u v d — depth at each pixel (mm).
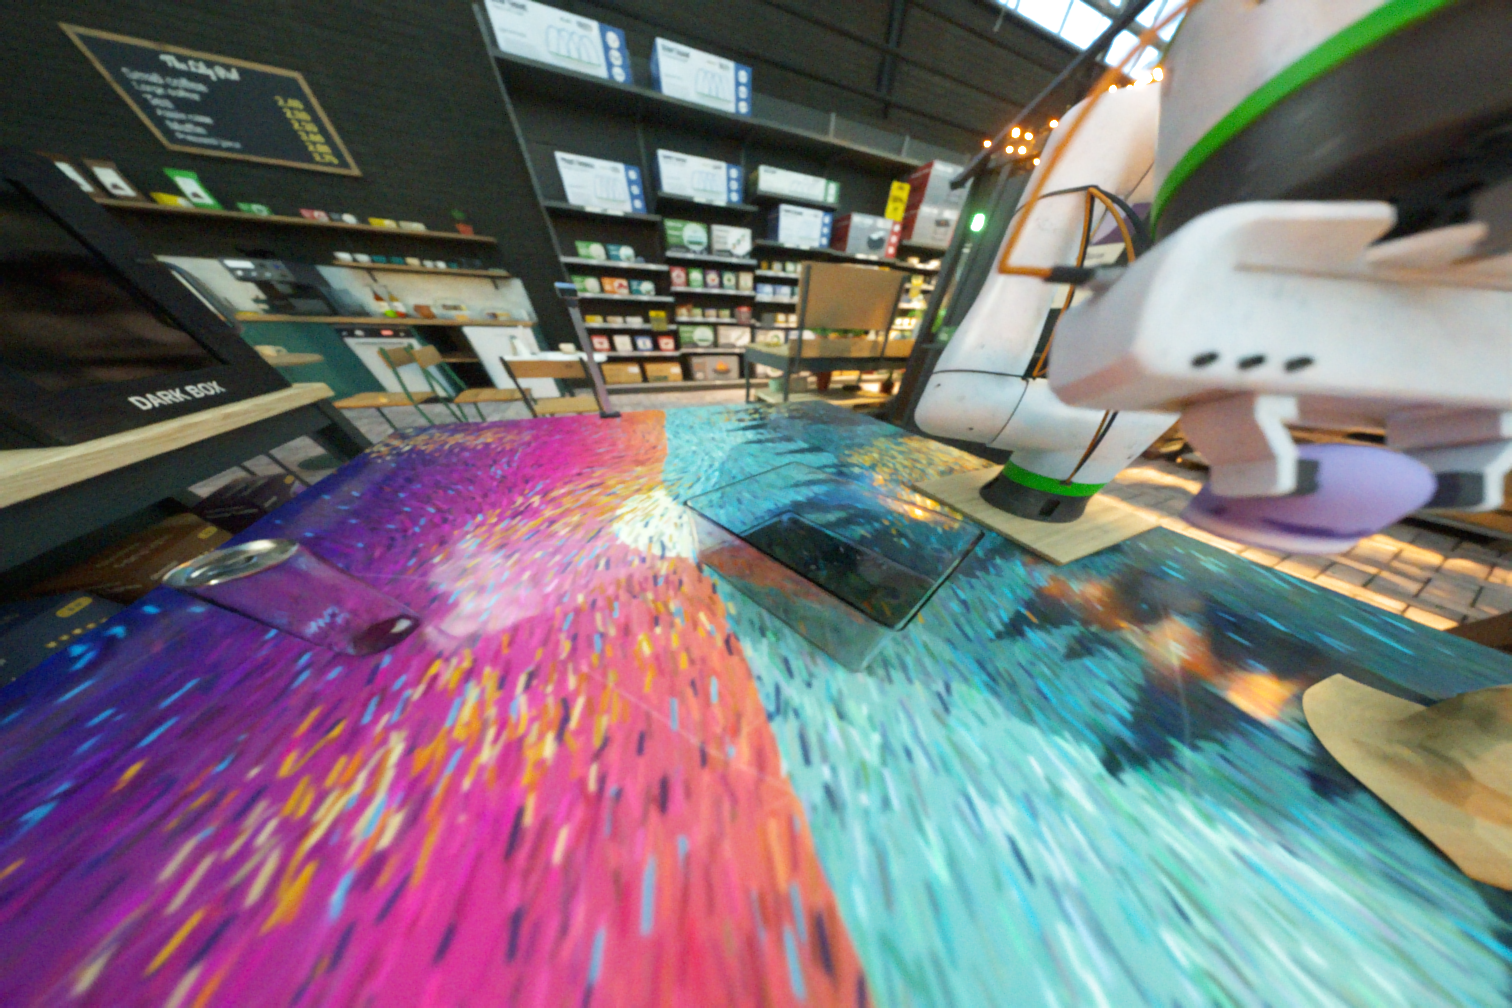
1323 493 115
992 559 446
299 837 194
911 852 197
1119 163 370
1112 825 211
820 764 234
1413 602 1248
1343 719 272
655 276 3537
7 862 181
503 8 2037
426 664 289
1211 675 305
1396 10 100
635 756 235
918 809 214
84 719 243
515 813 206
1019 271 126
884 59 3111
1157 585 411
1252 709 279
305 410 717
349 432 806
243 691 264
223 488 695
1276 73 119
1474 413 116
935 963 163
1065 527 506
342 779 218
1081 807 218
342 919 169
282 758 227
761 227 3583
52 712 247
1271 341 106
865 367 2608
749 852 195
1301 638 346
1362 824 215
